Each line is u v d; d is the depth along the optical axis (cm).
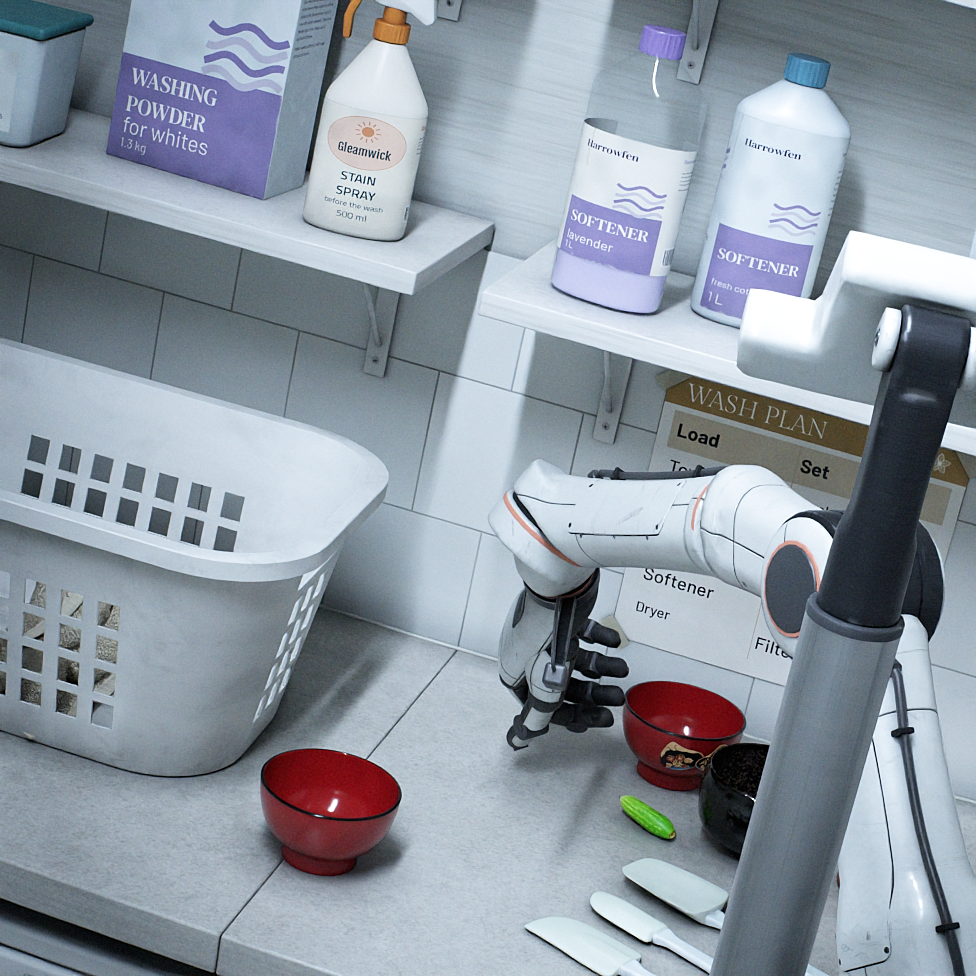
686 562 167.1
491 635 233.9
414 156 203.3
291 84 206.4
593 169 198.8
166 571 184.1
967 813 228.4
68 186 201.2
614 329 197.3
